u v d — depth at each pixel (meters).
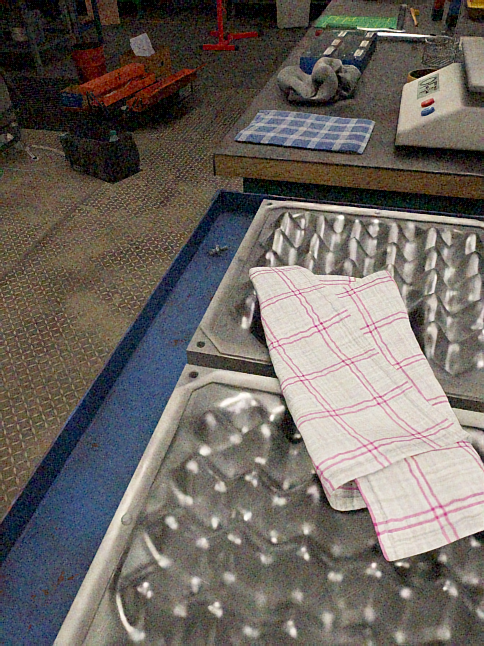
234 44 4.915
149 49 3.907
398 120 0.835
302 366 0.494
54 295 1.973
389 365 0.489
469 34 1.354
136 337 0.579
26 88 4.041
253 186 0.866
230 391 0.483
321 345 0.515
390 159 0.774
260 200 0.793
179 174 2.760
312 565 0.345
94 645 0.325
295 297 0.545
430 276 0.581
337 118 0.897
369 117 0.912
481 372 0.492
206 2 5.981
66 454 0.470
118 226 2.358
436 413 0.440
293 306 0.537
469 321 0.542
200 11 6.232
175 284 0.672
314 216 0.729
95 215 2.442
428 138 0.759
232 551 0.352
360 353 0.504
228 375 0.495
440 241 0.654
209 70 4.262
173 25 5.664
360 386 0.471
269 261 0.623
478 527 0.348
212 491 0.406
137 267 2.100
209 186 2.639
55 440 0.449
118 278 2.045
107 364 0.521
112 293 1.971
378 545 0.369
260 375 0.523
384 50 1.257
